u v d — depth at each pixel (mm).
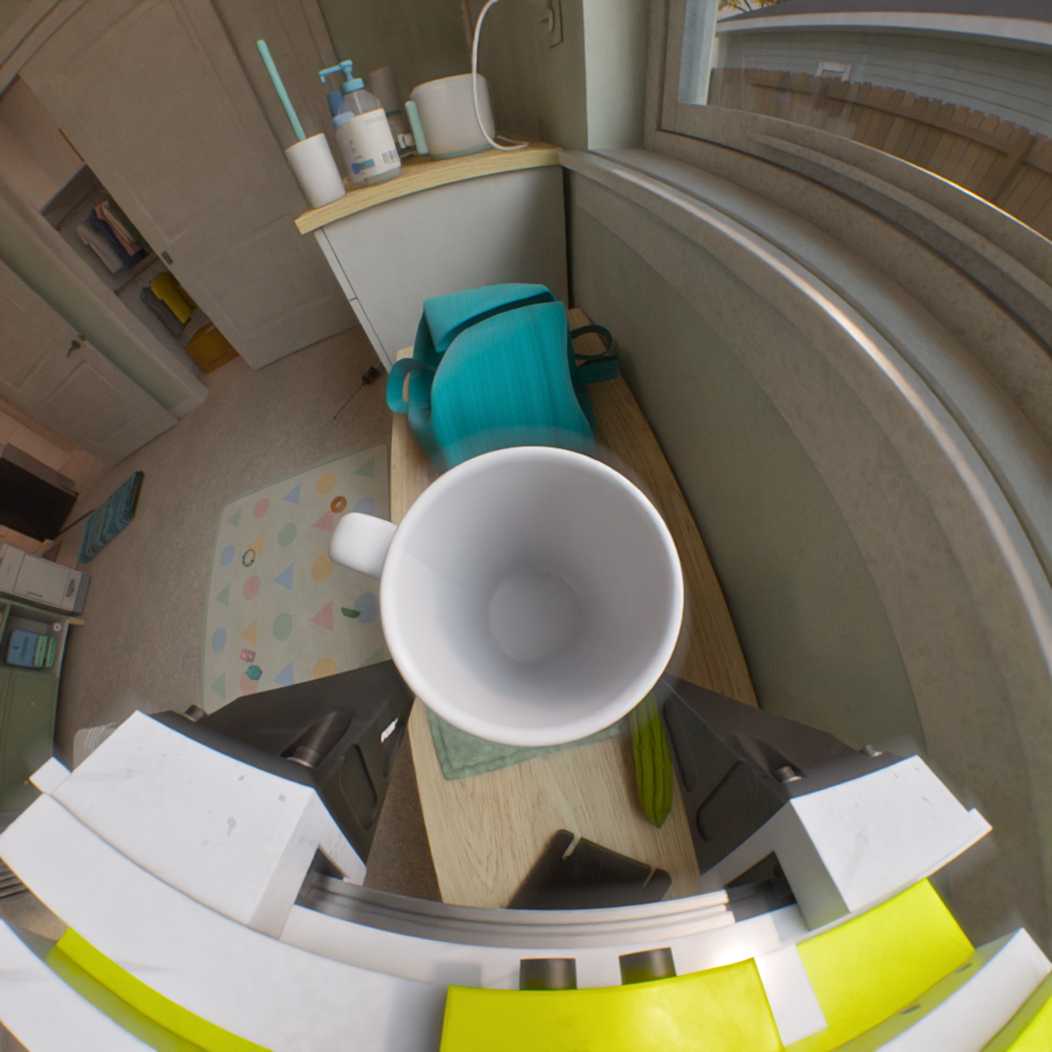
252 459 1411
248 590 1090
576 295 623
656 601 93
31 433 1677
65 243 605
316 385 1576
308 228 382
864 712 157
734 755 55
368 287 523
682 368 333
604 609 150
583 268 527
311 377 1621
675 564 85
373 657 943
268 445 1432
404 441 474
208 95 474
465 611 152
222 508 1295
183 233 905
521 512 135
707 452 334
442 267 527
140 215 717
